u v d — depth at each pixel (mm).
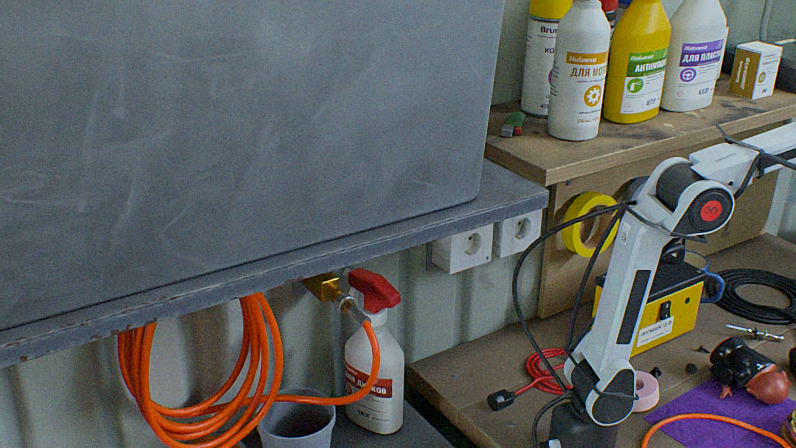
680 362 1372
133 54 604
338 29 691
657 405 1270
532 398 1280
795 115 1273
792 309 1522
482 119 827
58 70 580
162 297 689
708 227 975
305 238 764
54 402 1029
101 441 1089
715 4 1167
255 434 1224
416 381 1342
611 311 1042
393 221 817
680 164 1014
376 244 793
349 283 1171
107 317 664
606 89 1163
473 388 1300
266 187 717
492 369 1346
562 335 1438
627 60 1122
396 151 781
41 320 655
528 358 1365
